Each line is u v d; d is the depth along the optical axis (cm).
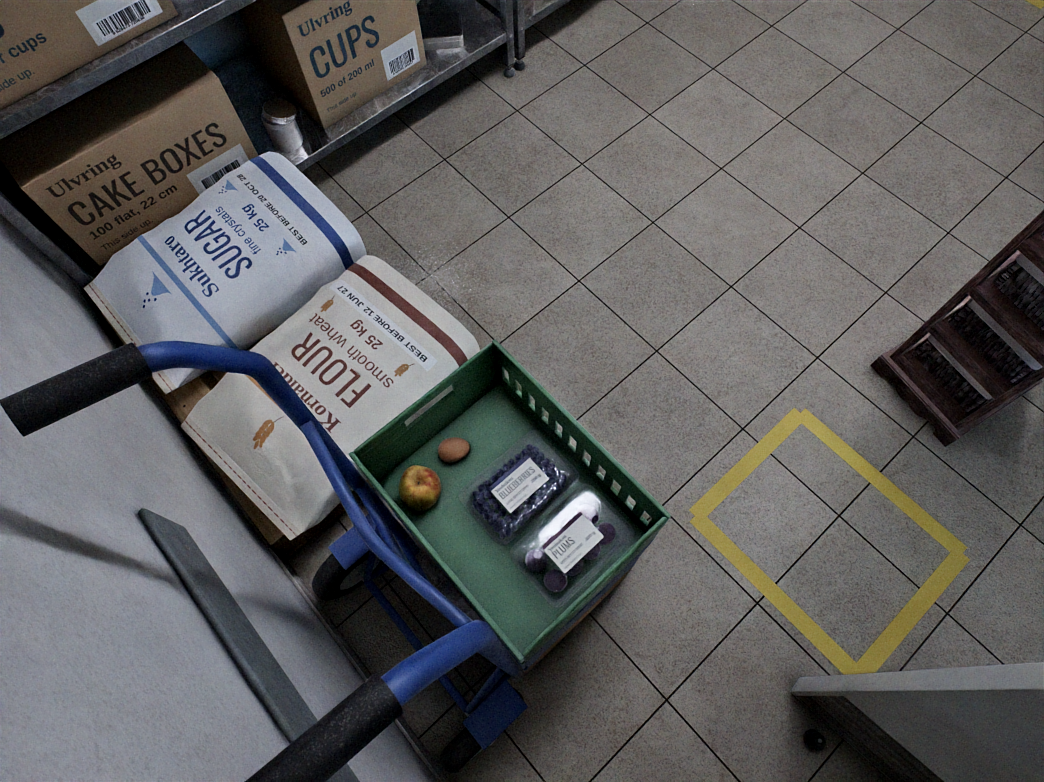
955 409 166.3
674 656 151.2
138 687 58.7
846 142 211.9
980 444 170.6
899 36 231.0
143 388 163.0
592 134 214.8
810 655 150.9
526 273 193.5
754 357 181.5
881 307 187.3
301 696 97.3
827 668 149.7
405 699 46.9
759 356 181.6
